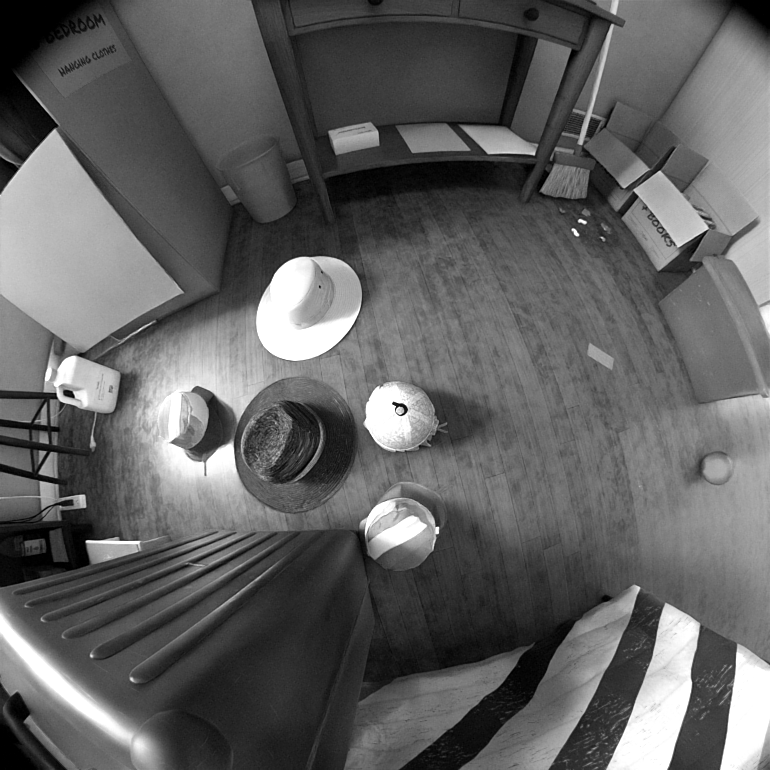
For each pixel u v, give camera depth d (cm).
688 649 18.5
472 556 56.0
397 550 46.6
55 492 52.0
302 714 12.2
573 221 79.4
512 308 69.4
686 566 52.4
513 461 60.8
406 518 48.0
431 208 78.0
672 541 54.8
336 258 72.7
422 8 17.2
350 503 58.5
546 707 23.0
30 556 30.3
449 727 24.0
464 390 64.3
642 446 61.4
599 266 74.6
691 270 78.7
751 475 58.0
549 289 71.3
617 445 61.5
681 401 64.5
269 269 72.2
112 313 45.3
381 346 66.5
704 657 14.9
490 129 64.9
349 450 60.8
